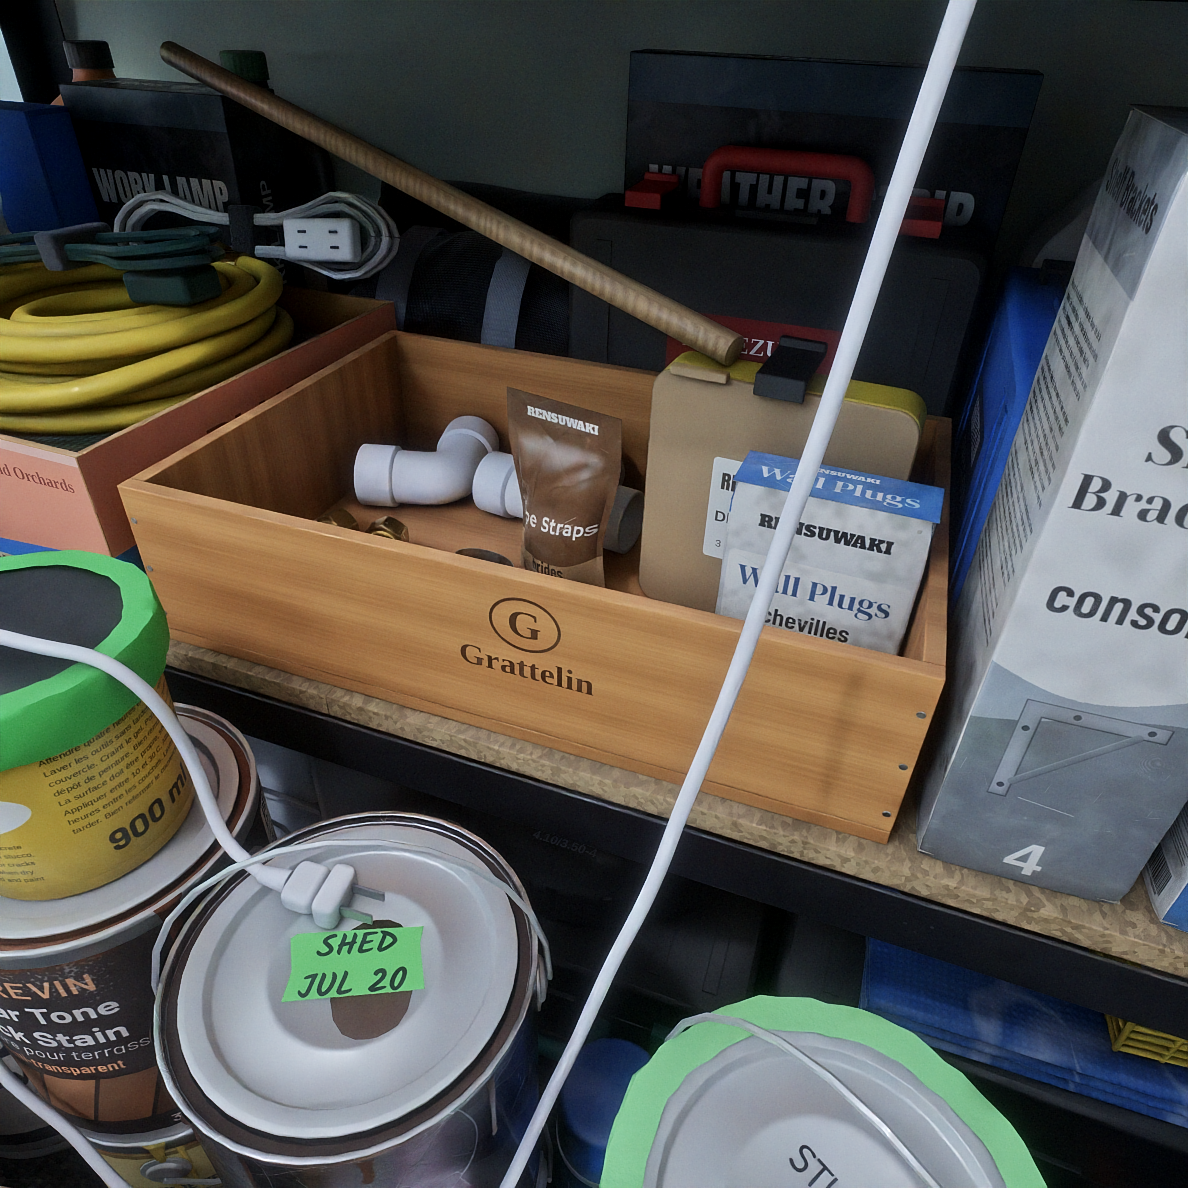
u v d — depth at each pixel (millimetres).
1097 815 376
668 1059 349
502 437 722
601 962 696
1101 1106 565
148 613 391
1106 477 296
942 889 415
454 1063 347
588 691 441
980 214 616
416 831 441
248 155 748
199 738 491
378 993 377
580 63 826
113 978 406
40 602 399
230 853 411
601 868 676
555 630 426
